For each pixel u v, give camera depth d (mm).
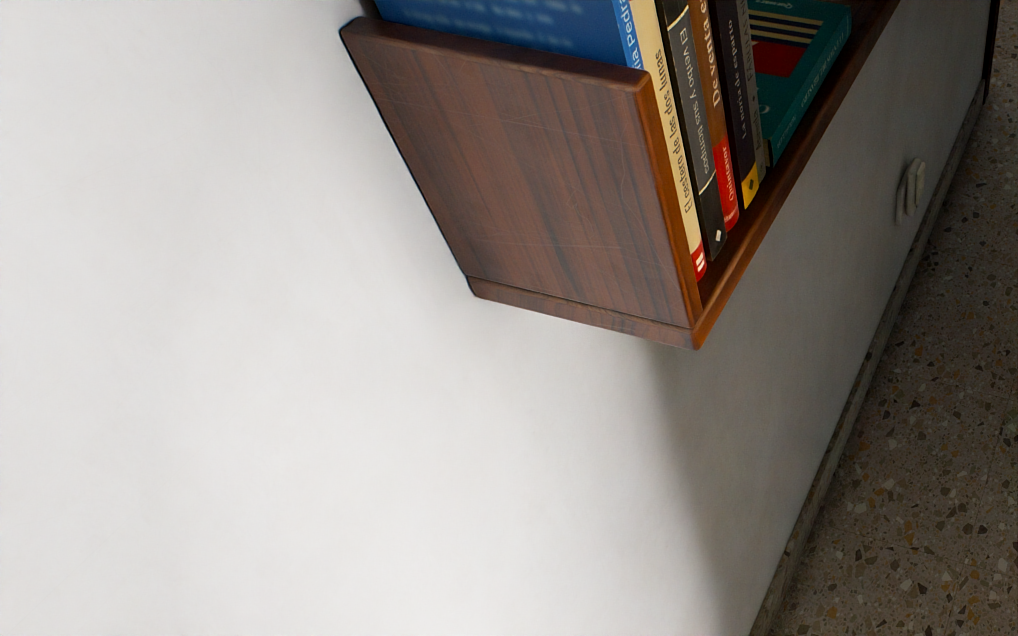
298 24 365
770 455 1231
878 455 1672
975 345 1847
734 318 955
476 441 556
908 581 1511
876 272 1626
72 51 288
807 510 1503
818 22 637
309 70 375
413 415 492
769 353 1109
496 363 556
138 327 331
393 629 522
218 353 366
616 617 843
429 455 514
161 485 356
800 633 1451
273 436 404
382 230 437
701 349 884
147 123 317
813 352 1322
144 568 358
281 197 377
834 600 1488
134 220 320
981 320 1891
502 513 605
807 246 1155
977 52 2149
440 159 429
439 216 466
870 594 1495
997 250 2028
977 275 1977
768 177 562
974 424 1719
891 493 1620
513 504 616
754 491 1197
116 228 315
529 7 364
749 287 977
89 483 328
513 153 410
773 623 1461
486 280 503
